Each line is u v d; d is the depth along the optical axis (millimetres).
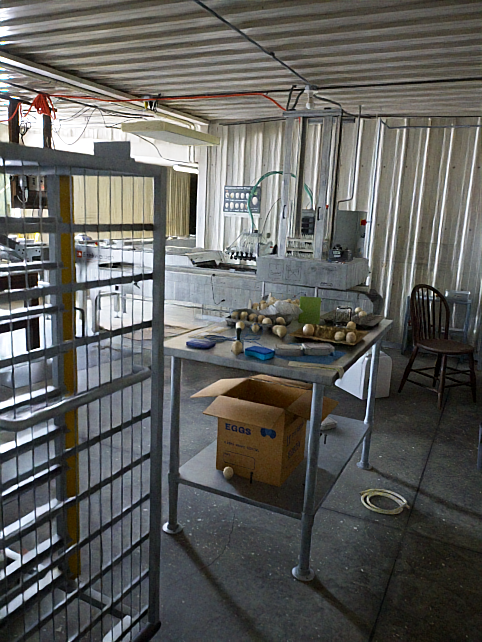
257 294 4686
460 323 5545
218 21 2992
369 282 5869
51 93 5019
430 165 5418
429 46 3237
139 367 1317
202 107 5614
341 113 4102
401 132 5485
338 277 4154
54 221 1490
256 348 2102
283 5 2684
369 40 3169
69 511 1729
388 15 2779
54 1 2753
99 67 4135
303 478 2372
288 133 4351
